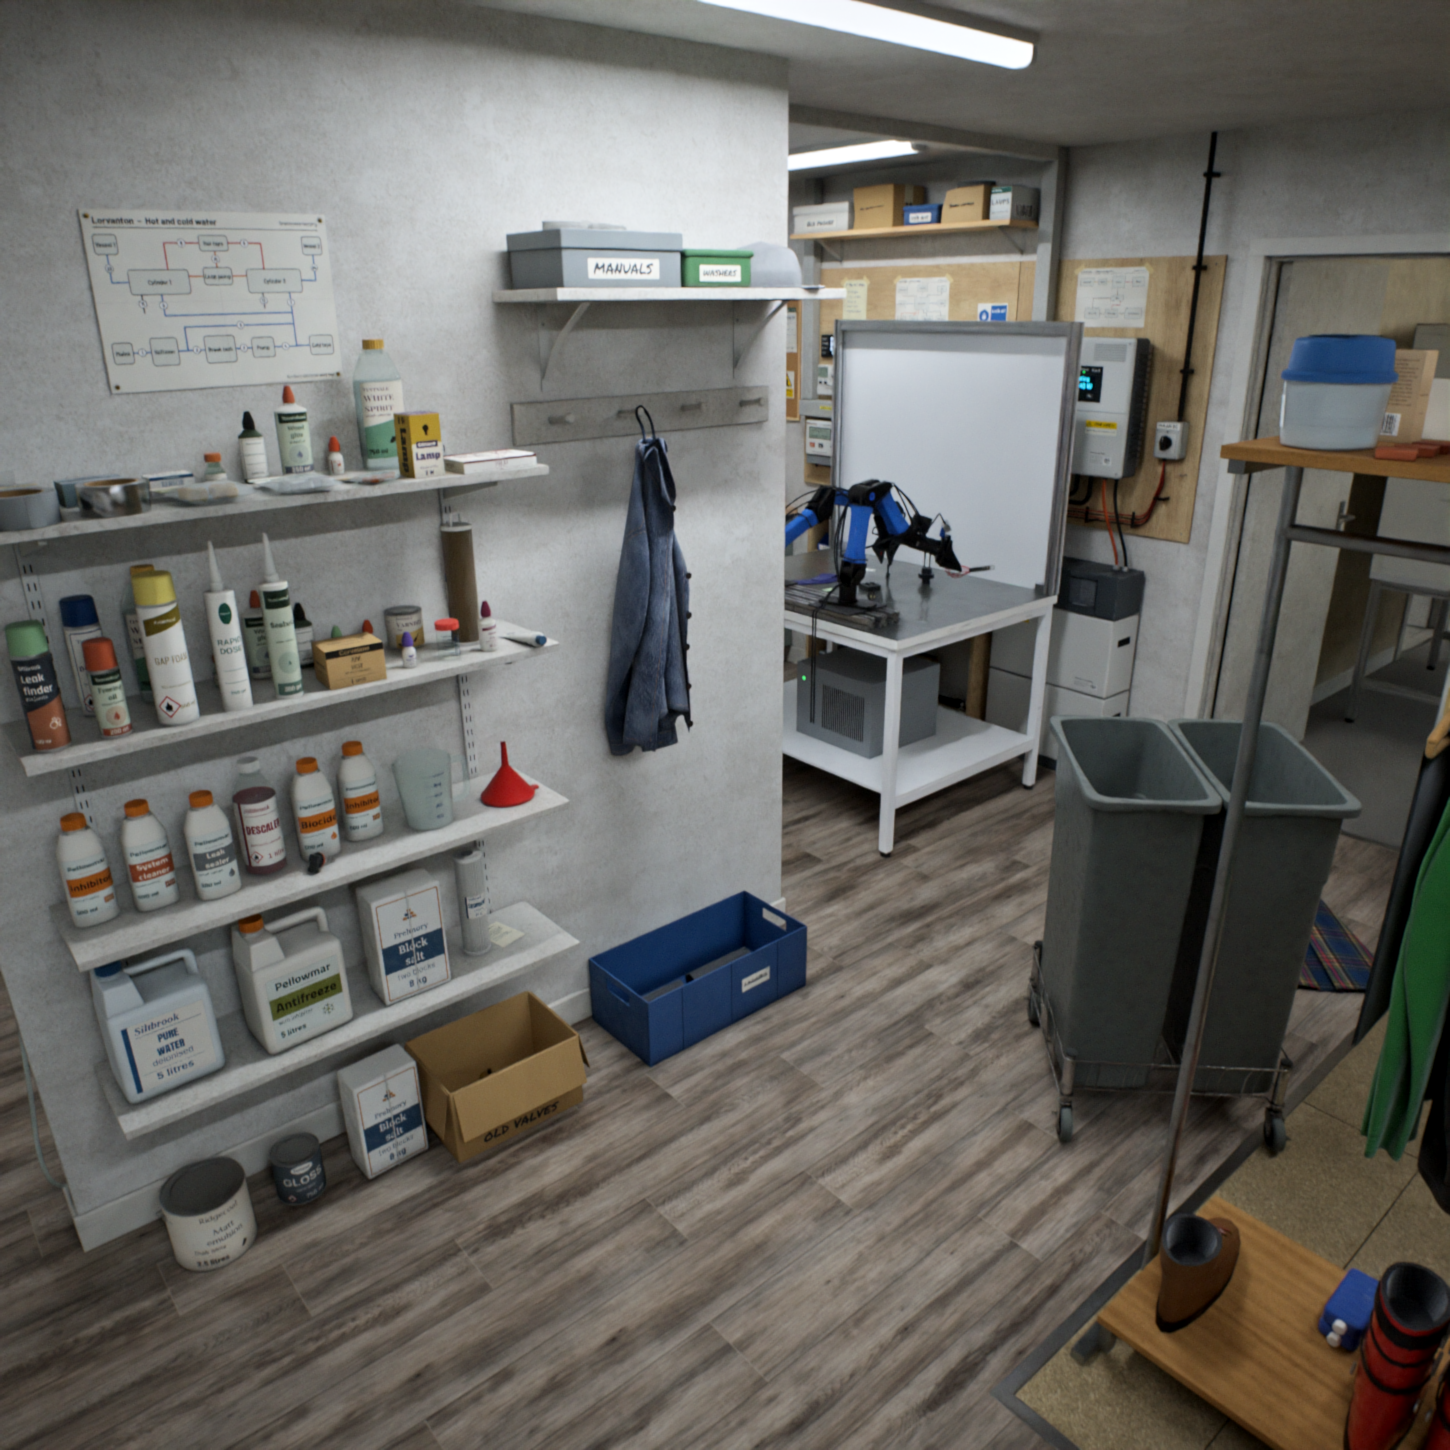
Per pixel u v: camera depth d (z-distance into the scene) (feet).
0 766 6.238
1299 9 6.894
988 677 15.600
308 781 6.928
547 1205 7.759
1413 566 15.203
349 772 7.178
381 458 6.895
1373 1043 9.307
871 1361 6.556
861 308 16.299
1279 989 7.787
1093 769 8.903
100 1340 6.686
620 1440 6.097
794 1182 7.946
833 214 15.417
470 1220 7.630
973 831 13.227
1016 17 7.205
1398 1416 5.272
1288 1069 7.945
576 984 9.671
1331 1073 8.955
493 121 7.078
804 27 7.473
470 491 7.230
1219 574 13.109
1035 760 14.208
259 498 5.989
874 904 11.648
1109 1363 6.504
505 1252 7.364
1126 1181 7.893
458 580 7.261
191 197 6.076
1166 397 13.041
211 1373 6.483
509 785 7.864
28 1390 6.348
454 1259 7.309
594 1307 6.945
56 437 5.975
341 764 7.183
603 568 8.639
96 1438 6.074
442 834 7.443
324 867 7.014
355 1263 7.274
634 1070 9.148
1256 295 11.954
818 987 10.241
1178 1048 8.434
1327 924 11.025
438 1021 8.797
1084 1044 8.160
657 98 7.801
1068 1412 6.211
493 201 7.231
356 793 7.233
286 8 6.109
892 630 11.994
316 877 6.891
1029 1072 9.056
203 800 6.441
